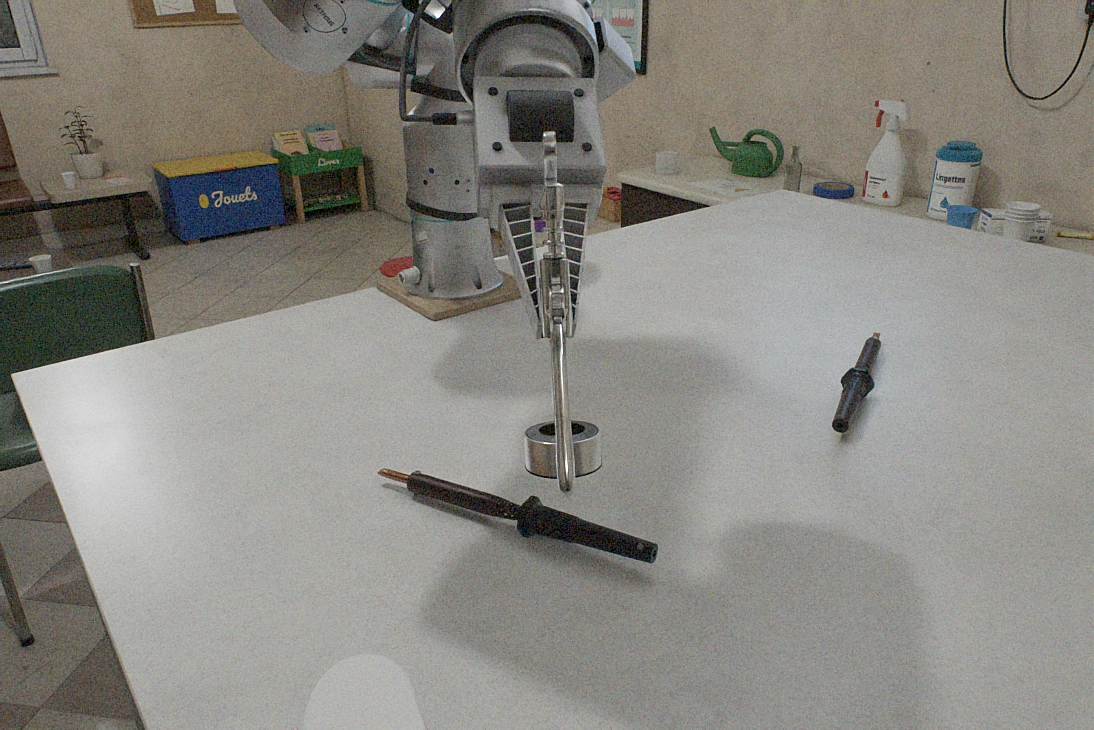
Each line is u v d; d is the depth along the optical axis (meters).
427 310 1.238
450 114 0.517
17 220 4.579
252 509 0.799
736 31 2.712
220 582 0.702
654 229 1.661
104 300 1.804
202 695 0.590
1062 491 0.802
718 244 1.560
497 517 0.780
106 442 0.922
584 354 1.114
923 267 1.417
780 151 2.546
